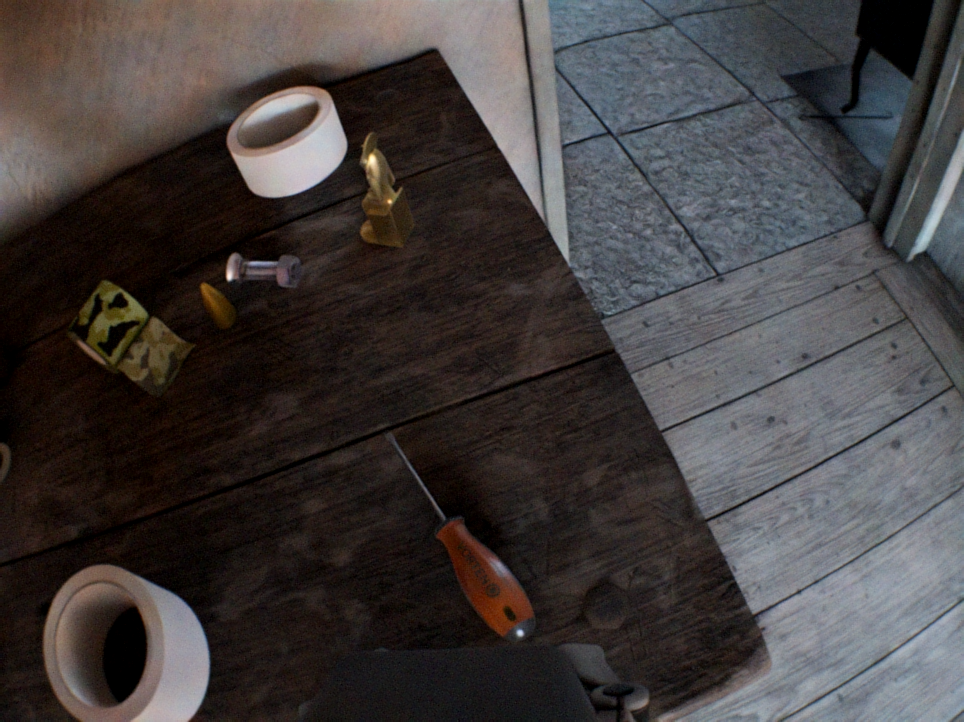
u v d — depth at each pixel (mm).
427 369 422
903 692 924
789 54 1980
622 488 364
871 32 1458
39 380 466
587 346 416
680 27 2118
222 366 446
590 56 2047
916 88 1149
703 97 1866
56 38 459
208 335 464
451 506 370
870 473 1174
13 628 344
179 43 530
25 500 402
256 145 557
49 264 550
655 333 1422
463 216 493
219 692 319
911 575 1044
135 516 387
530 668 51
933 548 1062
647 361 1386
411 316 447
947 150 1137
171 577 361
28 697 315
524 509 364
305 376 431
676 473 364
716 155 1713
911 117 1209
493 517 364
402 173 529
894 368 1292
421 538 361
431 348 430
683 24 2129
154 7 488
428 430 398
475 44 661
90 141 566
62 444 427
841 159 1665
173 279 502
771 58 1970
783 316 1404
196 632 330
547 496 367
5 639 339
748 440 1258
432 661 54
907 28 1312
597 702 110
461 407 404
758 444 1250
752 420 1280
